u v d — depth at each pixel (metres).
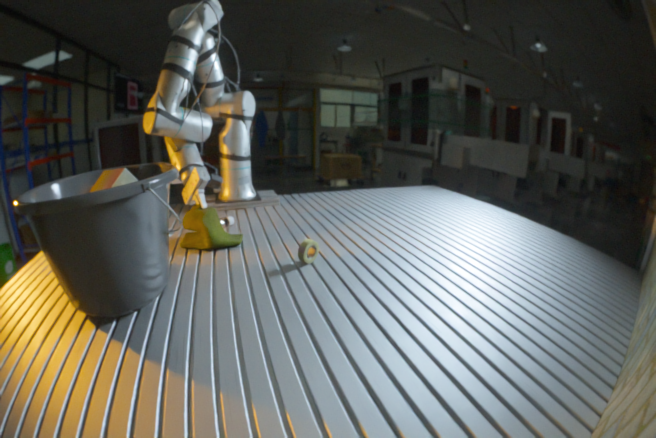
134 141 1.913
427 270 0.564
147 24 3.051
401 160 3.374
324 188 4.958
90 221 0.295
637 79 1.330
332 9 3.239
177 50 0.628
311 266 0.626
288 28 4.085
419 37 3.989
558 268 0.486
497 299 0.425
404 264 0.598
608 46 1.314
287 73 8.130
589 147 4.335
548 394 0.191
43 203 0.239
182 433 0.206
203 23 0.645
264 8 3.190
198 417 0.232
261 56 5.939
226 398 0.266
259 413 0.249
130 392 0.244
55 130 2.675
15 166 1.554
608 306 0.281
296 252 0.671
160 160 2.504
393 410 0.245
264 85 9.626
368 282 0.531
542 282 0.446
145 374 0.280
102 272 0.329
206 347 0.351
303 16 3.541
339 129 10.966
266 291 0.505
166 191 0.437
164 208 0.435
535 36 2.390
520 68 4.107
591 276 0.408
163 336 0.360
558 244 0.622
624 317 0.223
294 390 0.285
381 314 0.429
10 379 0.162
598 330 0.241
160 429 0.212
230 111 0.930
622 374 0.112
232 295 0.507
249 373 0.310
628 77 1.543
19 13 1.133
